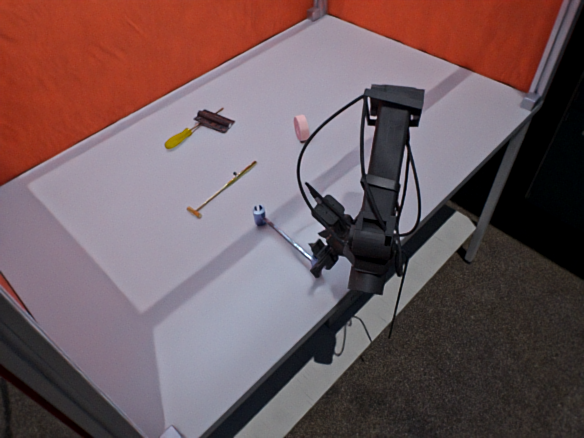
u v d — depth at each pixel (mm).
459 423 1589
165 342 937
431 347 1775
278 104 1447
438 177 1204
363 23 1724
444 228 1862
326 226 801
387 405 1642
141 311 987
